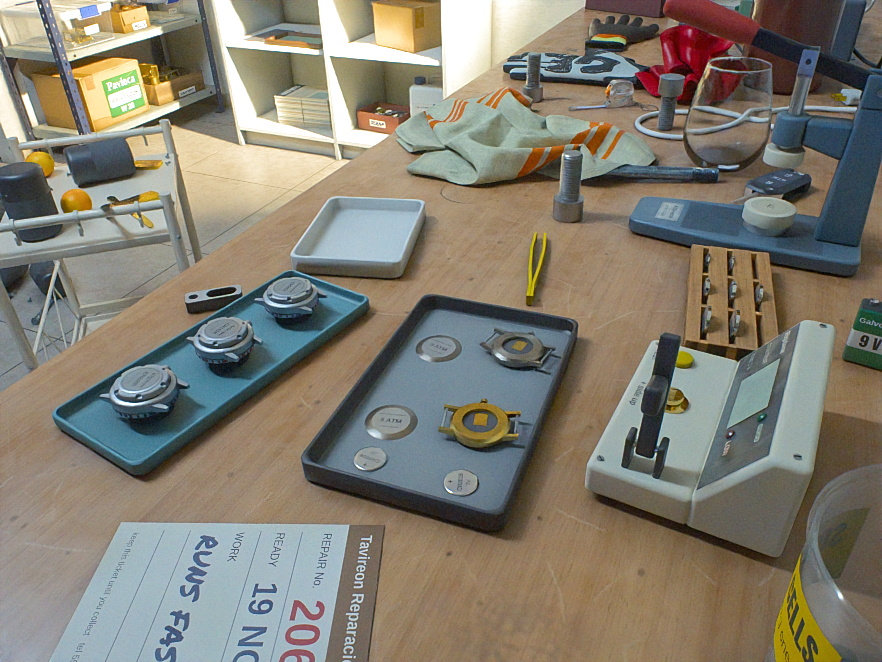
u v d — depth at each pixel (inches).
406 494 15.26
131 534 15.18
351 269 23.96
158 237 60.38
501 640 12.97
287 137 132.38
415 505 15.36
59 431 18.04
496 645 12.90
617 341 20.66
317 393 19.04
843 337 20.53
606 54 44.79
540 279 23.72
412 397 18.52
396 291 23.32
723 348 19.16
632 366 19.65
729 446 14.61
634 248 25.36
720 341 19.25
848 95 37.94
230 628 13.28
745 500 13.59
